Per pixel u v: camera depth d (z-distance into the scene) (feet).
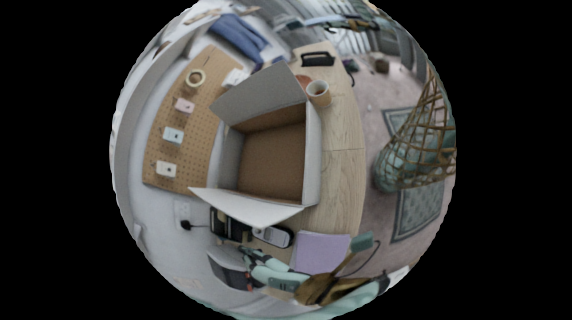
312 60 1.368
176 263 0.512
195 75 1.271
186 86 1.181
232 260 0.787
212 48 1.376
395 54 2.352
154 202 0.732
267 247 0.980
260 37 2.309
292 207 0.688
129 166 0.400
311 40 4.035
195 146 1.426
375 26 0.271
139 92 0.290
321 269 0.586
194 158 1.404
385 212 2.276
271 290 0.695
